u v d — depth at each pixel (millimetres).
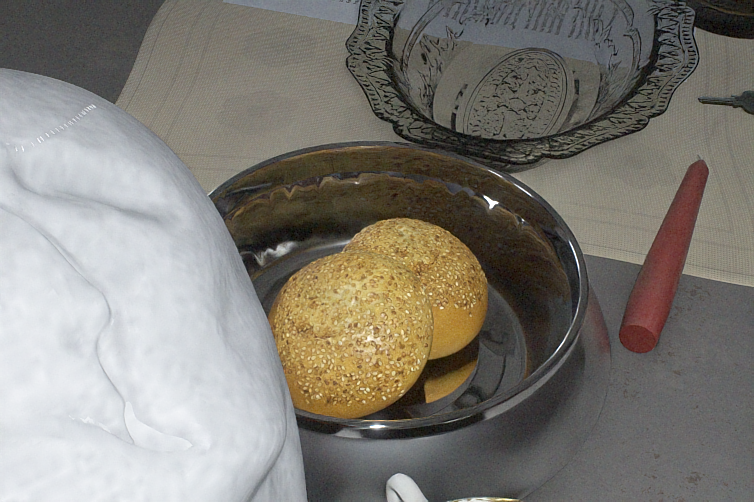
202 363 278
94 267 276
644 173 664
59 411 253
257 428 279
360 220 604
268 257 590
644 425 530
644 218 635
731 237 625
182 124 688
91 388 255
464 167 582
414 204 599
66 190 295
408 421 457
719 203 646
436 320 530
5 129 293
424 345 503
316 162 586
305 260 599
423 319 503
